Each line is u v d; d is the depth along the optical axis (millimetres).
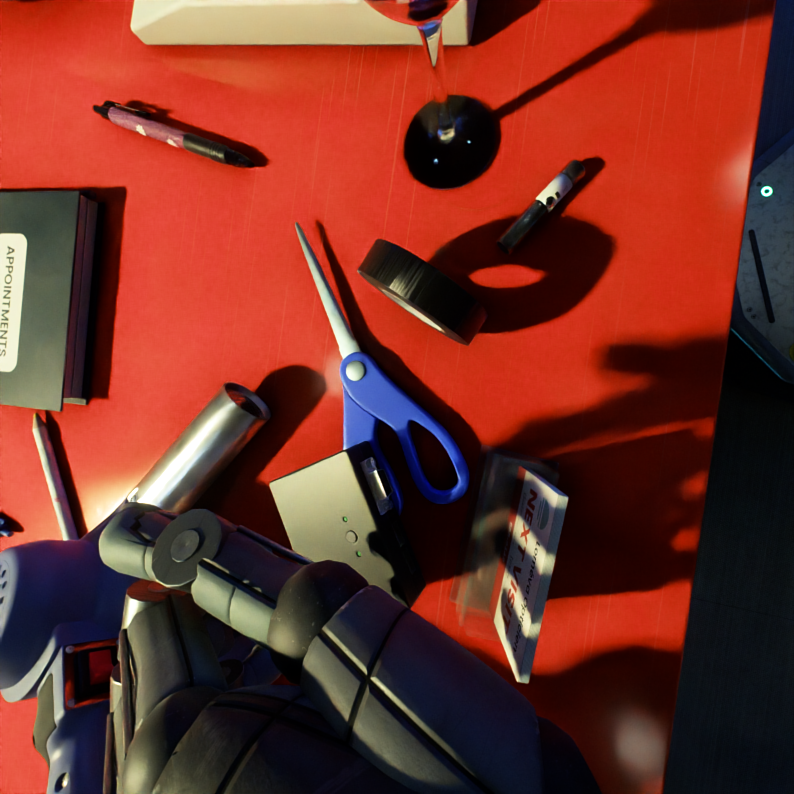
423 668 75
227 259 275
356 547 216
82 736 181
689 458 216
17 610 194
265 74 271
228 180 276
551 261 232
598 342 226
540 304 233
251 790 63
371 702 71
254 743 68
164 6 253
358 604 88
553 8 234
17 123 314
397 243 251
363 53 258
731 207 214
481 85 242
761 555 981
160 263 286
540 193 234
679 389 217
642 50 224
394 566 208
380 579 211
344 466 215
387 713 69
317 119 263
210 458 237
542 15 236
